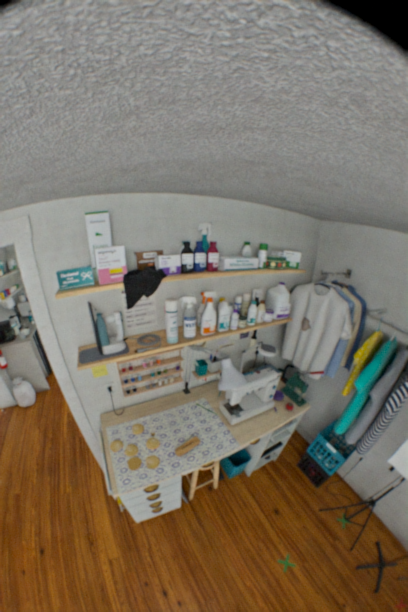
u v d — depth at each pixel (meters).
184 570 1.029
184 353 1.388
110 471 1.004
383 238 0.885
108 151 0.352
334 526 1.091
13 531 1.132
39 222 0.742
